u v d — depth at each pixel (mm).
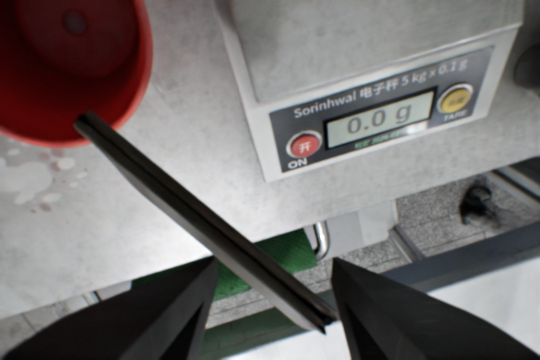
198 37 298
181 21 291
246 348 418
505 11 264
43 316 1402
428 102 322
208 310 137
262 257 121
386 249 1489
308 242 424
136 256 377
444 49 287
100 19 275
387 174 376
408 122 334
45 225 349
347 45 259
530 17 327
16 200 334
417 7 254
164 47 297
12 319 1389
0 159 317
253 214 375
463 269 431
